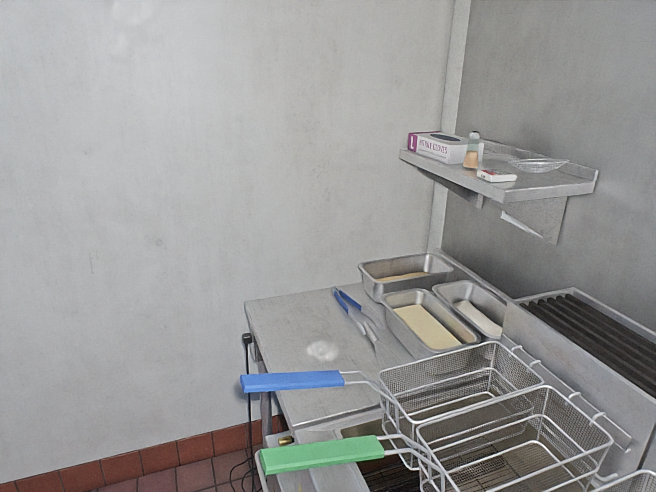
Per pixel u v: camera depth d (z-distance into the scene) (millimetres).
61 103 1376
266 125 1613
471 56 1628
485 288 1497
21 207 1443
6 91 1318
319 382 853
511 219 1532
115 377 1775
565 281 1355
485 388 1212
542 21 1319
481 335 1290
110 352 1729
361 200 1859
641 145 1092
